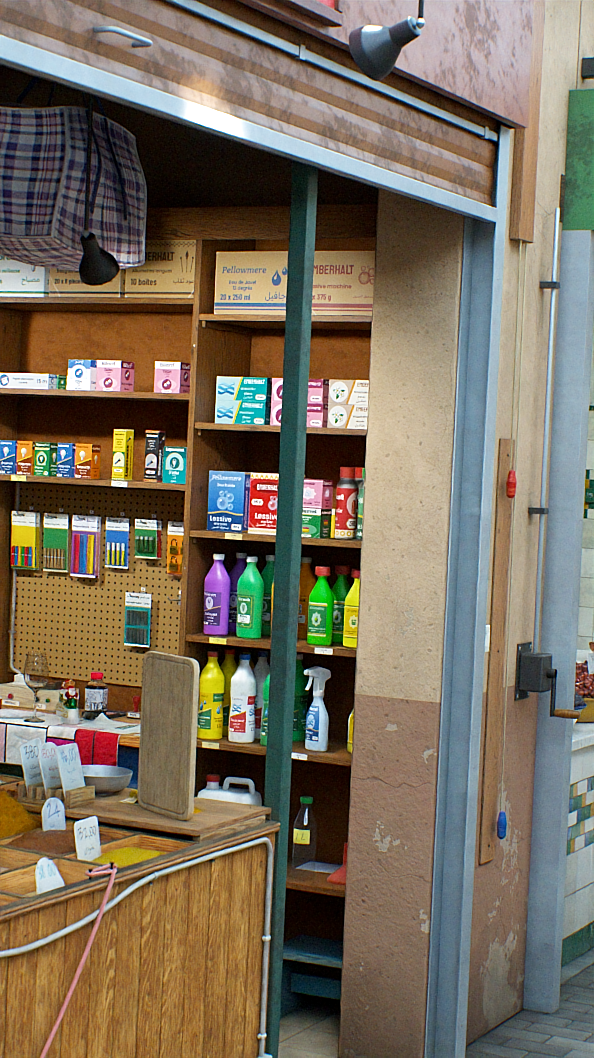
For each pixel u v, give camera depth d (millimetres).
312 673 6112
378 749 5799
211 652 6283
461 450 5727
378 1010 5812
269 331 6500
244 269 6204
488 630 5931
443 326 5686
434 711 5716
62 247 5462
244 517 6245
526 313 6142
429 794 5727
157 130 6693
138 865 4277
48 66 3615
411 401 5735
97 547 6787
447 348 5681
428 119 5213
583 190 6344
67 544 6832
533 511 6246
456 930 5775
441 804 5748
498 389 5970
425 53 4986
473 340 5723
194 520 6266
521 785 6347
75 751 4811
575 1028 6284
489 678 6024
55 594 6890
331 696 6416
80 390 6424
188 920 4496
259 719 6332
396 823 5776
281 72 4474
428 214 5702
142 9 3942
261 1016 4829
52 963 4010
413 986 5759
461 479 5740
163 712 4701
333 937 6425
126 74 3905
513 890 6337
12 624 6960
